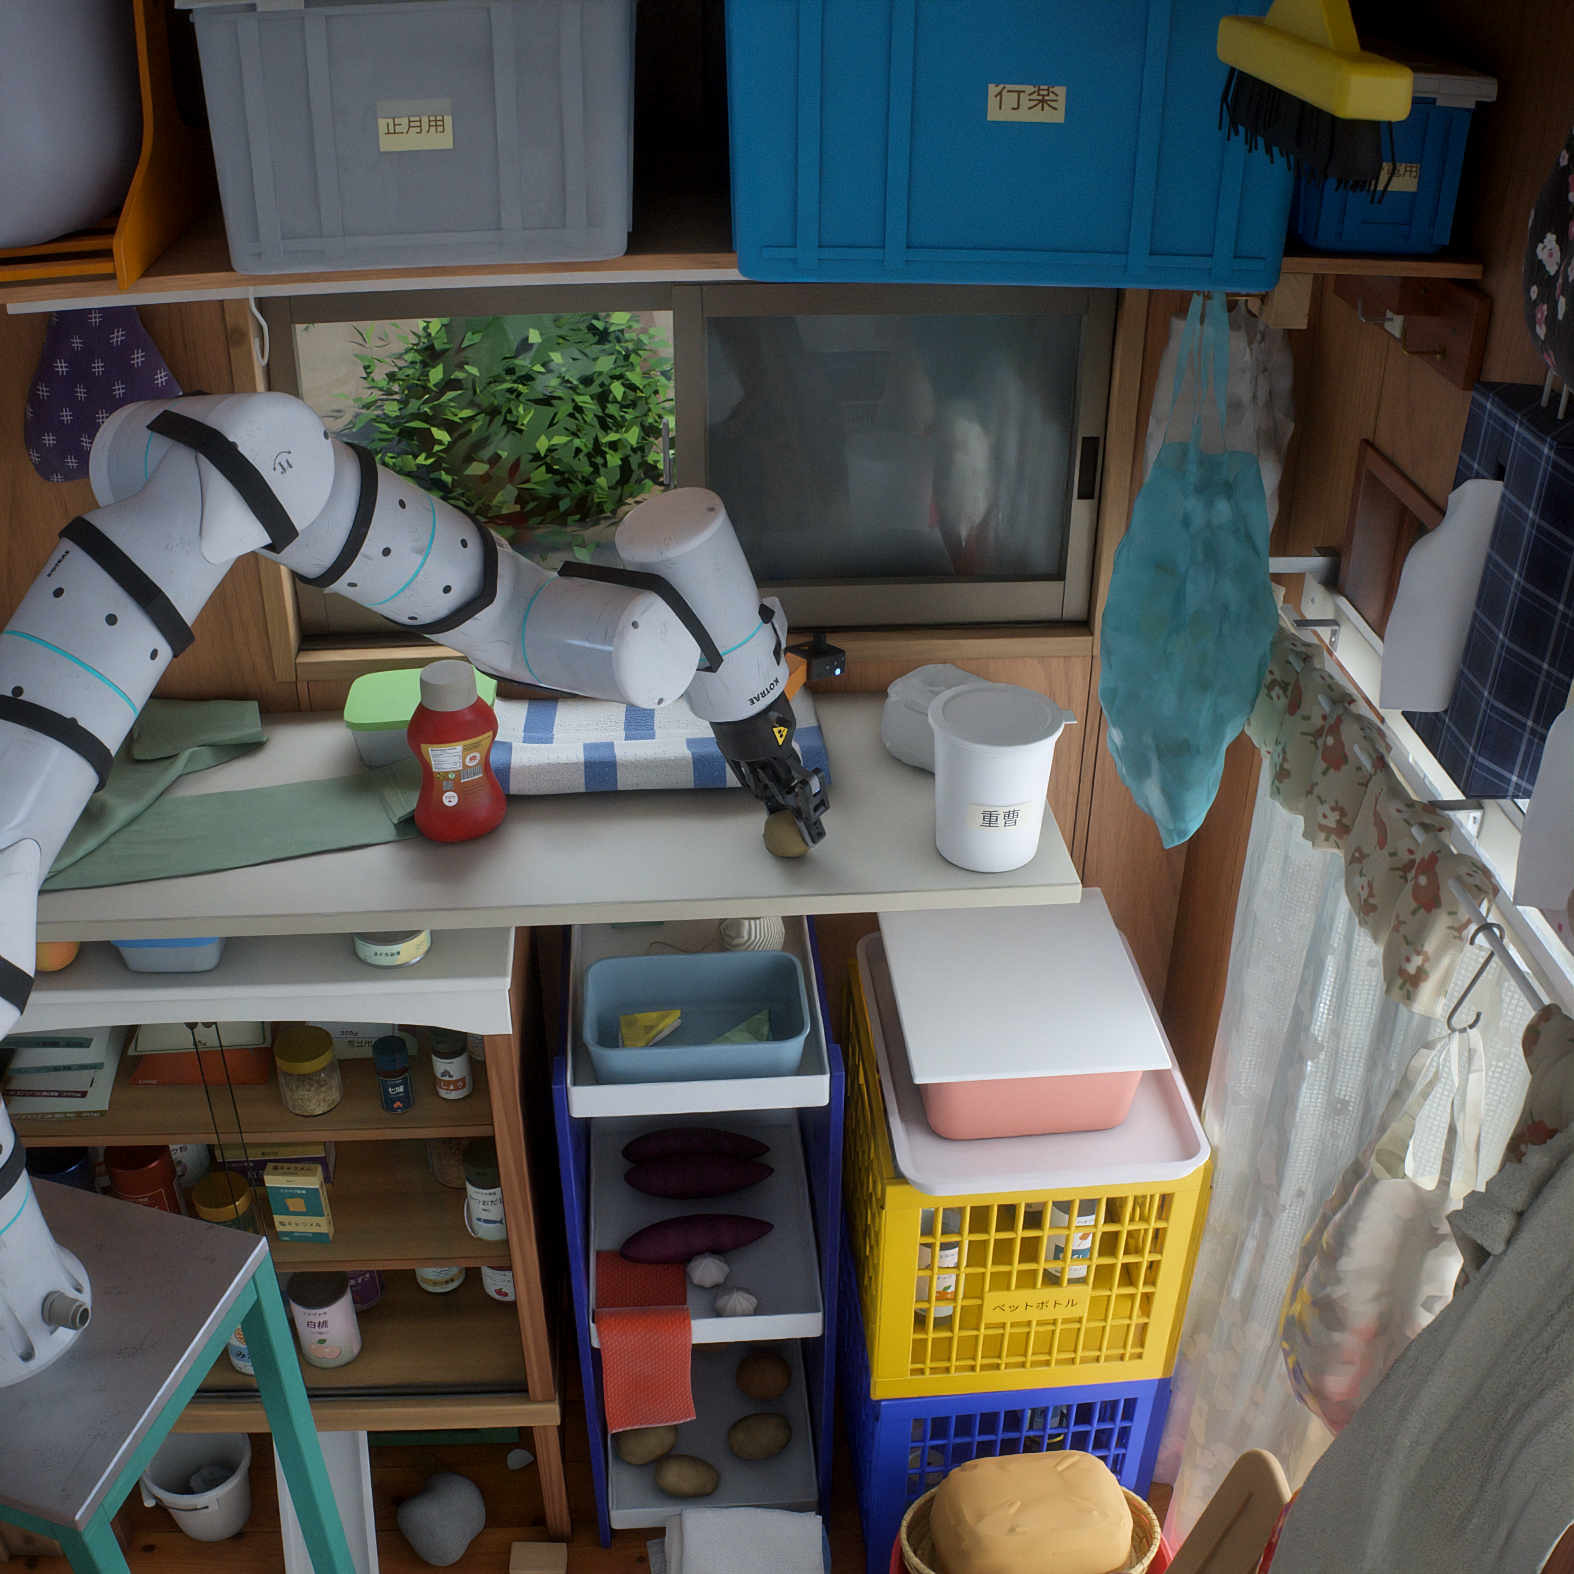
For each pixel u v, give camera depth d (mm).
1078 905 2015
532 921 1623
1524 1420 955
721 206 1353
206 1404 1992
